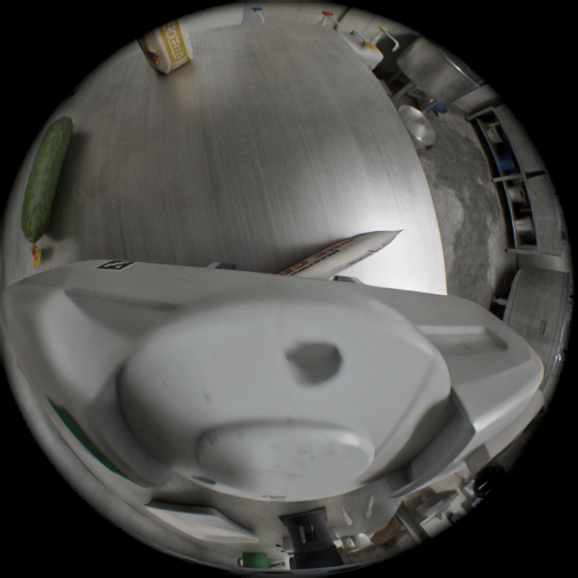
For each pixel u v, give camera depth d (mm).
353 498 215
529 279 911
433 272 173
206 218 140
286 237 149
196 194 136
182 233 138
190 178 134
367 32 448
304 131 140
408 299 70
